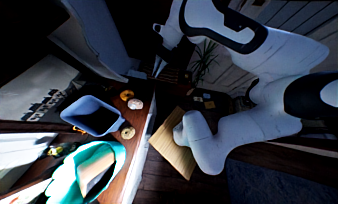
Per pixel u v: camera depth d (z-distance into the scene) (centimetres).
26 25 25.9
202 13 23.8
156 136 66.2
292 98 24.6
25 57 33.9
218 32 25.2
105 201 40.8
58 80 41.3
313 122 124.0
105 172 36.6
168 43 38.0
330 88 21.5
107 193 41.6
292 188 143.7
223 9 23.3
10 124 33.4
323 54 25.7
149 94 63.1
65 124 44.9
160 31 37.1
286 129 27.7
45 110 39.3
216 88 185.8
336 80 21.4
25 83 34.9
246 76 145.2
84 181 31.4
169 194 119.6
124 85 63.3
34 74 36.2
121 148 44.4
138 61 133.6
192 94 186.1
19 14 25.4
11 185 40.7
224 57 120.6
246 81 155.0
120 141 49.3
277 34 25.8
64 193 34.8
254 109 32.7
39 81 37.2
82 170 33.2
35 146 42.2
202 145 32.3
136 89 63.3
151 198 116.3
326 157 169.5
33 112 37.0
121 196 42.0
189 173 60.1
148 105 60.0
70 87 45.0
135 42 87.2
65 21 31.1
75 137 48.0
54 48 39.0
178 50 87.5
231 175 137.0
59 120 43.3
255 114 30.7
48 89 39.2
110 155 38.8
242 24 23.7
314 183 150.9
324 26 89.3
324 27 90.5
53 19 28.7
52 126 41.0
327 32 93.8
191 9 23.9
